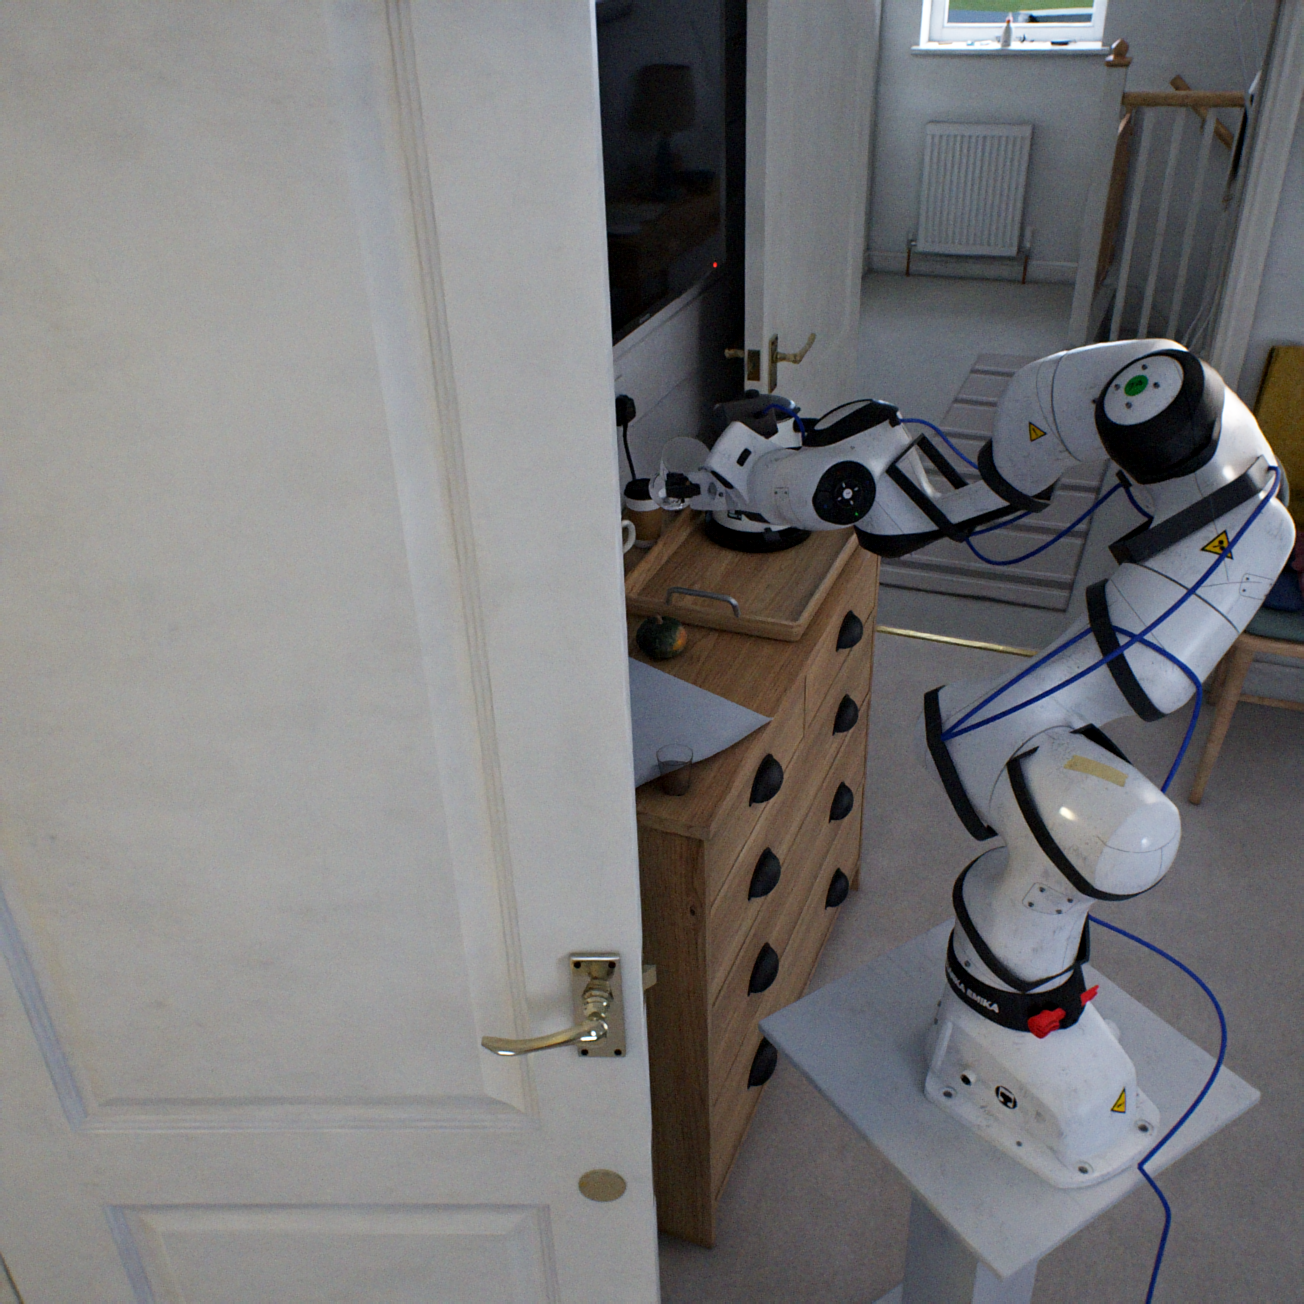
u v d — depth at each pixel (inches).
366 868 38.63
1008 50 230.30
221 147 28.21
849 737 90.74
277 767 36.80
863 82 109.60
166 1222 47.79
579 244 28.89
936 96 239.51
